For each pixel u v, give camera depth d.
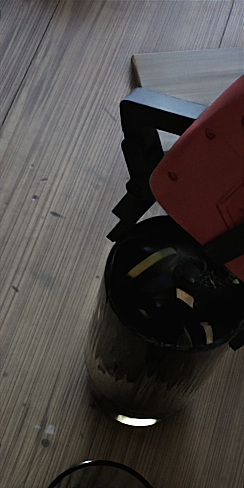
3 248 0.620
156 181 0.404
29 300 0.603
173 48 0.731
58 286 0.612
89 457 0.558
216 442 0.574
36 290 0.608
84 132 0.677
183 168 0.389
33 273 0.614
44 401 0.571
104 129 0.681
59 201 0.645
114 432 0.568
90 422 0.568
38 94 0.688
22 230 0.629
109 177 0.661
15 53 0.705
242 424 0.583
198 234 0.409
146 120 0.413
